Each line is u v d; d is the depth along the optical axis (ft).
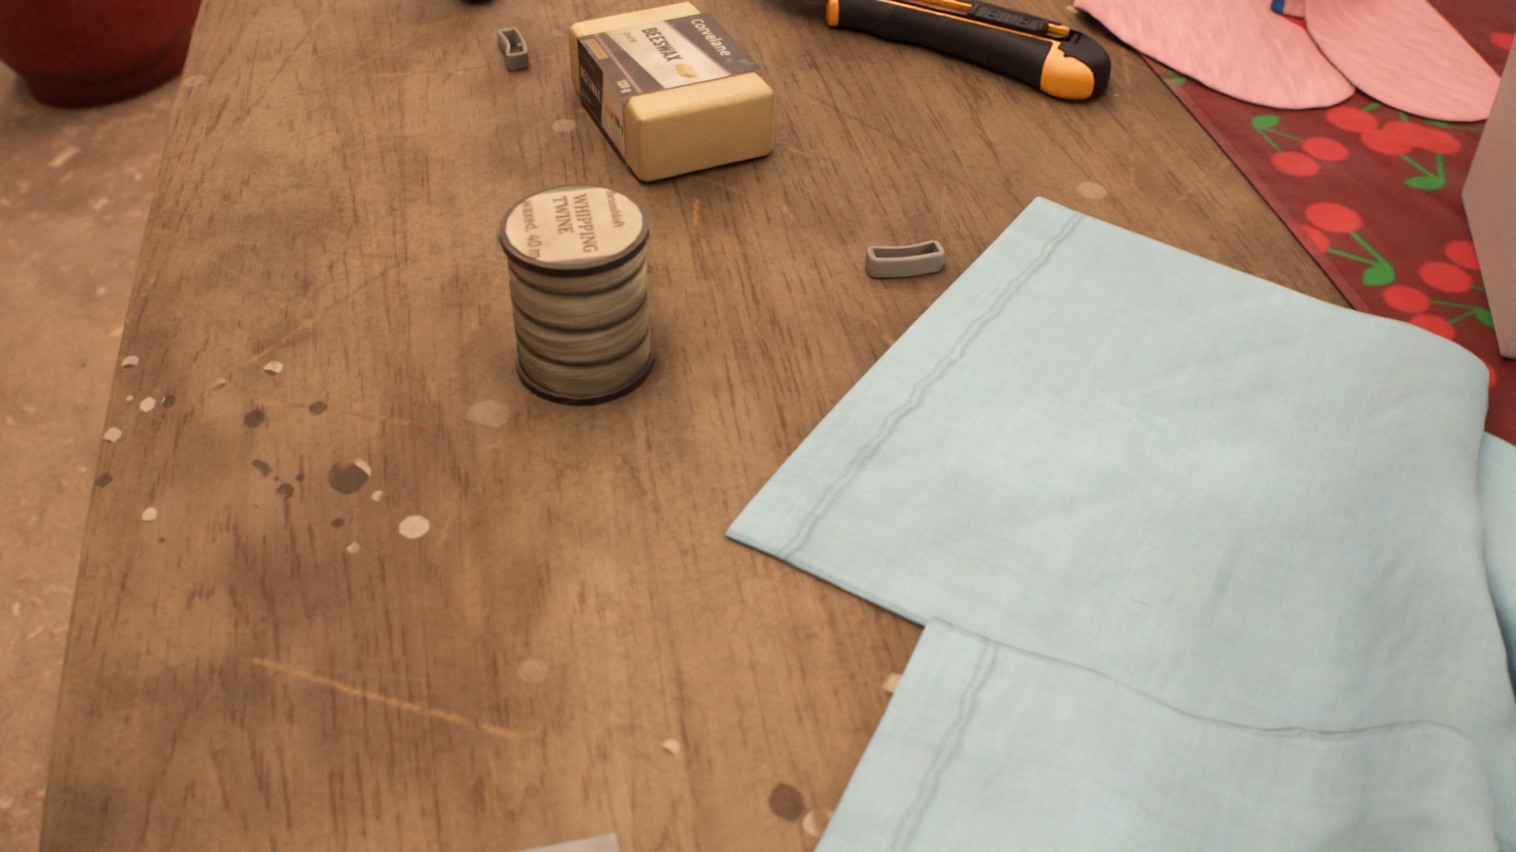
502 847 1.019
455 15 2.021
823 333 1.473
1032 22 1.900
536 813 1.042
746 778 1.069
